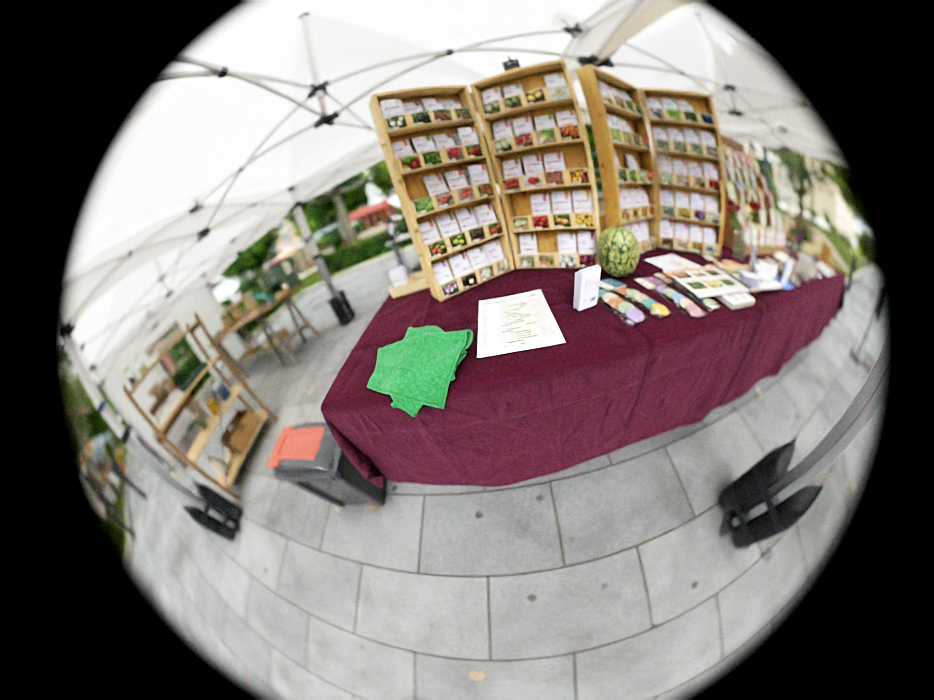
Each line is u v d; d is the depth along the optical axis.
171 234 0.600
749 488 0.334
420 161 0.610
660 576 0.396
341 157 1.884
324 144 1.529
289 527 0.849
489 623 0.453
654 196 0.732
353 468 0.829
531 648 0.328
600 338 0.498
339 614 0.461
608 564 0.534
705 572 0.295
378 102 0.465
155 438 0.968
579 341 0.510
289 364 2.624
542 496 0.863
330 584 0.594
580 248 0.816
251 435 1.373
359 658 0.271
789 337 0.417
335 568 0.673
